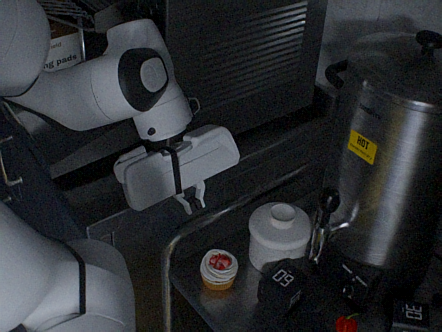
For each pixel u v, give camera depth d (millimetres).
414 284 962
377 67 769
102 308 535
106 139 1085
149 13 923
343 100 842
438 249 1074
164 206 1091
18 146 1340
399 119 748
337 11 1199
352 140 823
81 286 516
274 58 1129
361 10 1144
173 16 915
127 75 739
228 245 1056
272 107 1209
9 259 432
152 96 768
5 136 1350
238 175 1192
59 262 489
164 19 914
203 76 1031
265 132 1249
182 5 914
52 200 1235
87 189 1066
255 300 957
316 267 1015
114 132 1088
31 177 1335
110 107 758
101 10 927
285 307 908
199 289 969
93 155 1084
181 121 863
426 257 927
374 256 900
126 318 553
